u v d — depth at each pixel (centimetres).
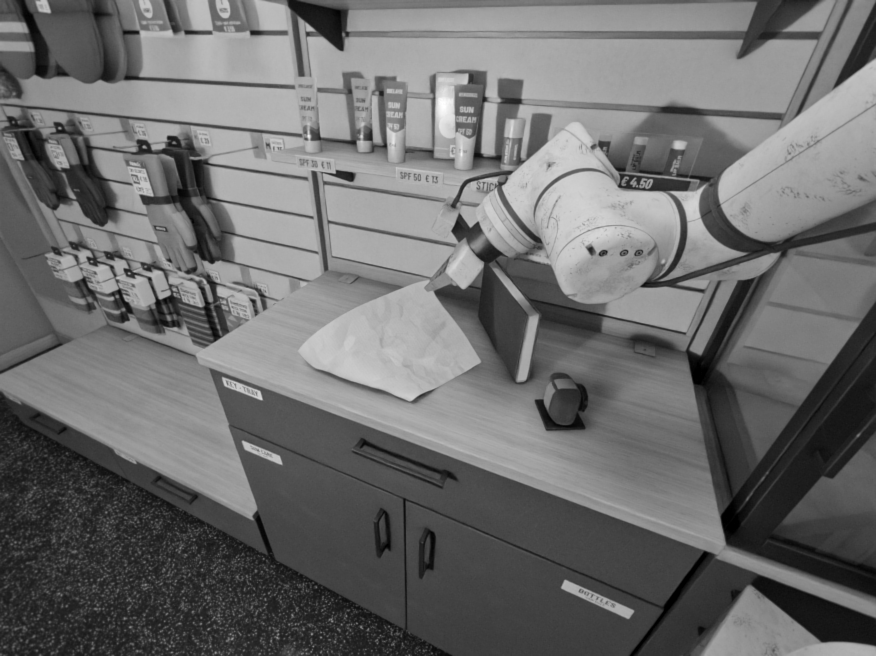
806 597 53.8
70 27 91.3
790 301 70.3
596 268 39.5
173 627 110.6
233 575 122.3
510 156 69.0
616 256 38.5
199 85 99.2
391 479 73.2
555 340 85.3
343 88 84.9
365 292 101.0
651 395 71.4
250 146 102.1
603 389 72.4
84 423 133.3
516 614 78.9
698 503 53.4
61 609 113.4
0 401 181.0
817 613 54.3
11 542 128.7
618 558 59.0
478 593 80.9
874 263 63.2
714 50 59.4
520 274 89.1
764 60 57.9
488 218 53.6
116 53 97.0
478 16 69.1
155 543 129.8
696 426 65.3
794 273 68.1
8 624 110.1
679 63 61.7
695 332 82.3
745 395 80.4
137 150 102.3
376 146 87.9
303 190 102.2
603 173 44.8
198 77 98.1
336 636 110.0
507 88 72.7
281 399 74.8
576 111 70.2
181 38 94.7
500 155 78.9
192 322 138.8
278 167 101.8
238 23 83.1
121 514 137.7
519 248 54.3
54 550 127.0
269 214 110.8
